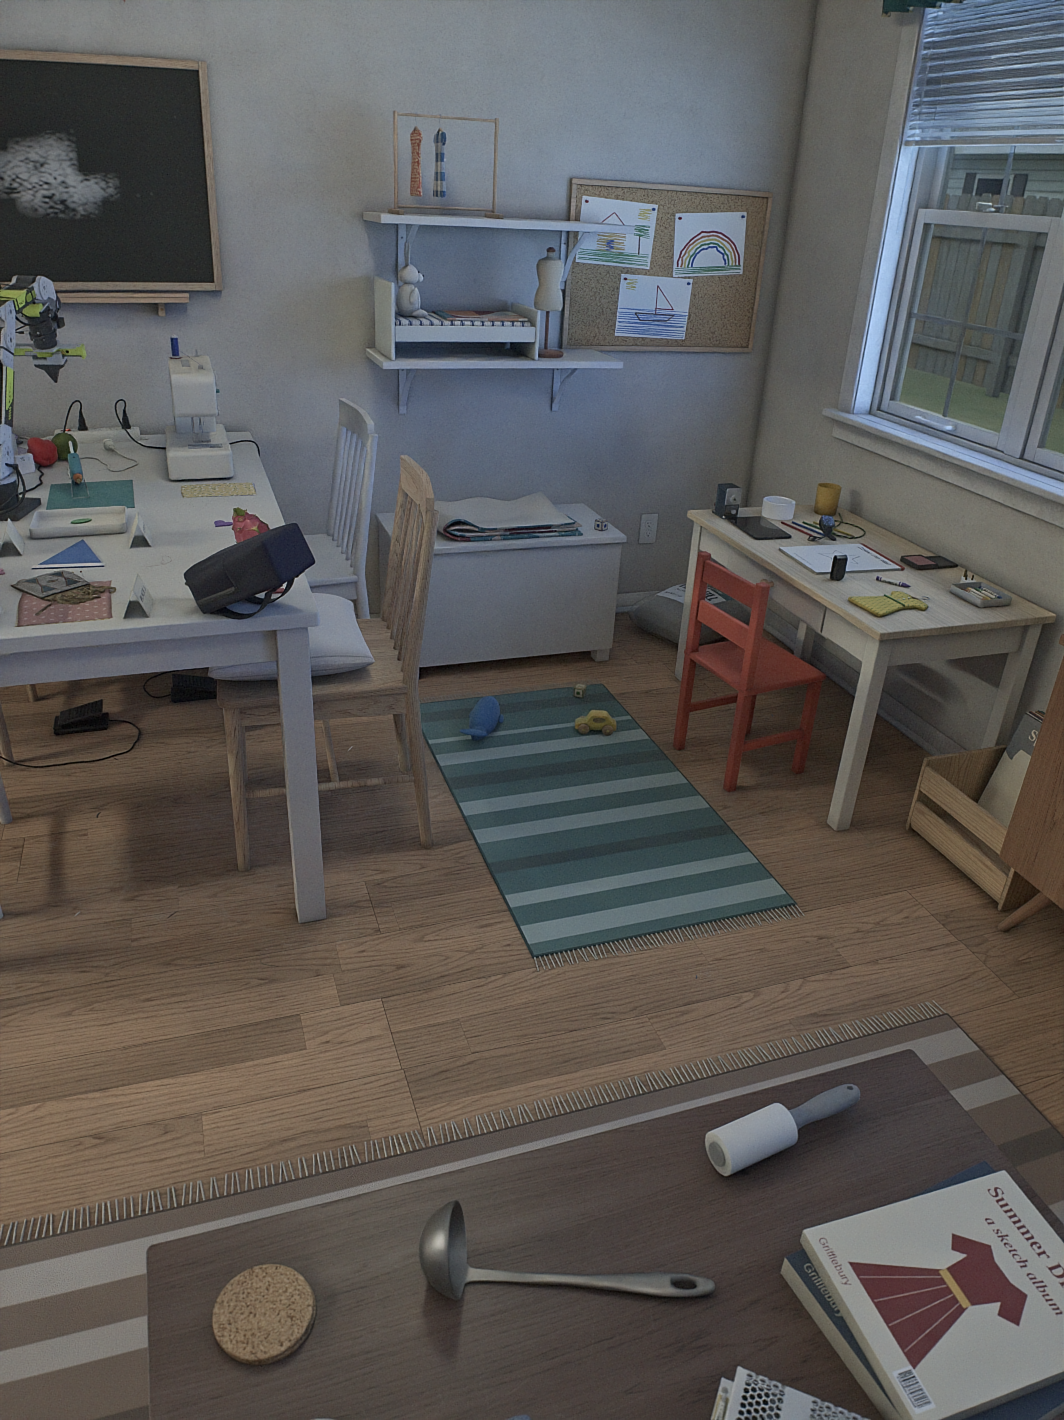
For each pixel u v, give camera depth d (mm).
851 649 2462
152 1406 899
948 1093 1284
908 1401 892
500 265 3170
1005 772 2571
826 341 3290
